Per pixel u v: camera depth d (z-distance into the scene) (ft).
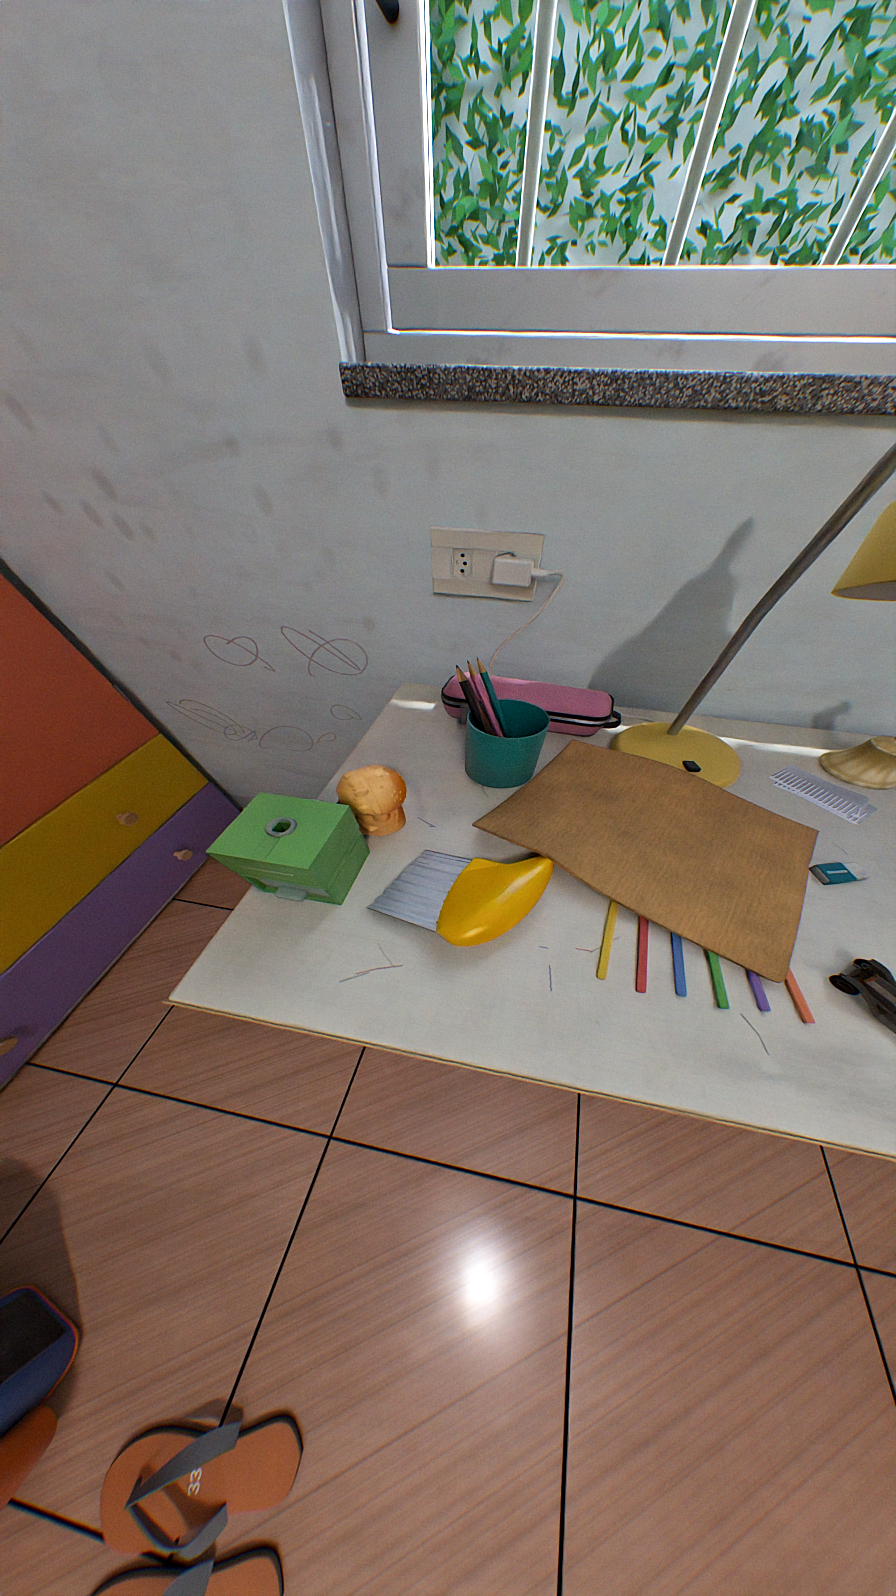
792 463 1.084
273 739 2.755
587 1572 1.476
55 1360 1.691
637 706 1.921
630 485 1.188
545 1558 1.493
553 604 1.552
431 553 1.439
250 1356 1.791
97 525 1.606
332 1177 2.212
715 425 1.048
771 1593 1.458
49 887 2.306
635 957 1.008
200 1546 1.448
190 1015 2.774
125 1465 1.580
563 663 1.782
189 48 0.742
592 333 1.061
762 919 1.059
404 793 1.136
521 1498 1.574
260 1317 1.871
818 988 0.965
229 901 3.411
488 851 1.238
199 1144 2.297
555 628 1.640
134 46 0.750
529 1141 2.342
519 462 1.188
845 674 1.588
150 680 2.426
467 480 1.250
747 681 1.694
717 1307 1.923
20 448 1.404
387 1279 1.959
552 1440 1.664
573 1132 2.376
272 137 0.805
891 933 1.074
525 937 1.039
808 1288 1.972
